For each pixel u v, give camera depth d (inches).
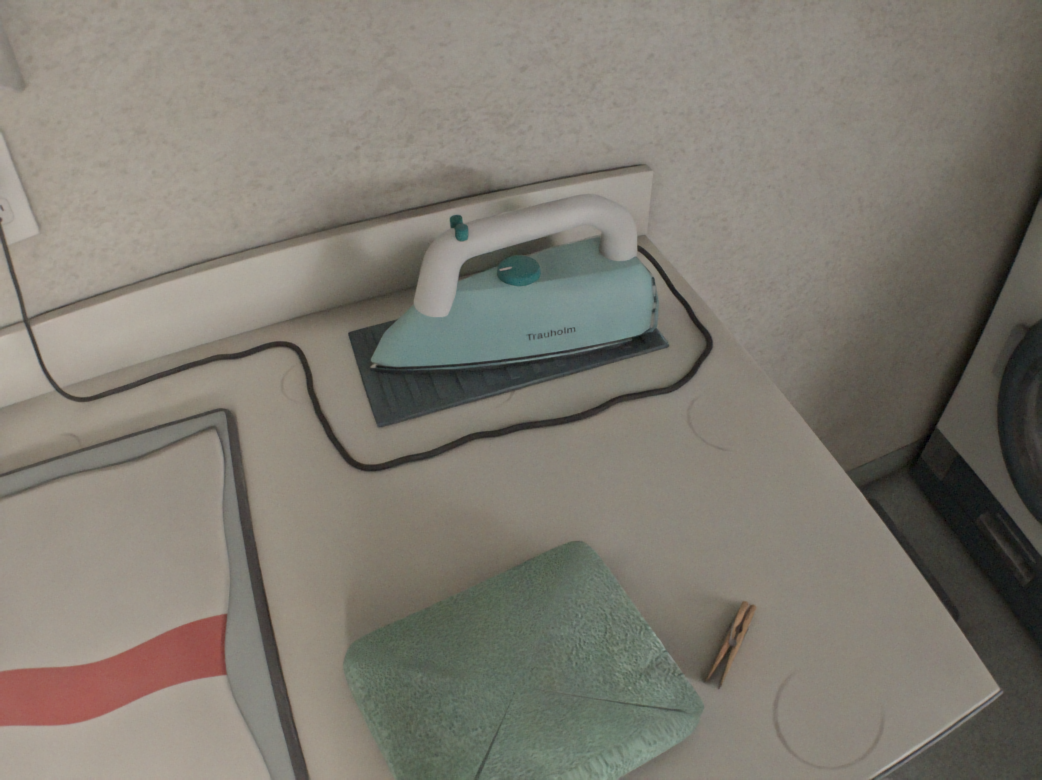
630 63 29.07
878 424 60.81
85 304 26.31
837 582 21.87
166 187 25.20
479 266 32.67
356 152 27.54
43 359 26.67
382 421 26.46
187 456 24.81
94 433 26.22
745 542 23.05
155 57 21.63
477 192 30.95
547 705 18.00
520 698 18.14
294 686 19.60
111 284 26.84
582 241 29.01
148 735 17.61
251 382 28.15
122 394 27.72
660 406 27.21
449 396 27.32
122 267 26.57
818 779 17.45
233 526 22.87
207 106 23.77
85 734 17.36
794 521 23.56
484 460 25.48
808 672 19.79
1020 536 54.29
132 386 27.82
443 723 17.63
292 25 23.00
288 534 23.27
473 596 20.25
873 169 38.71
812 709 18.96
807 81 32.77
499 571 22.44
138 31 20.70
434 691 18.25
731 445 25.88
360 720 18.97
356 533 23.36
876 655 19.99
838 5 30.07
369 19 23.96
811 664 19.96
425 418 26.83
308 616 21.22
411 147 28.31
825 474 24.90
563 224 26.06
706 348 29.08
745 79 31.56
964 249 47.92
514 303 26.99
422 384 27.75
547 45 27.24
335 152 27.19
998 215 46.79
